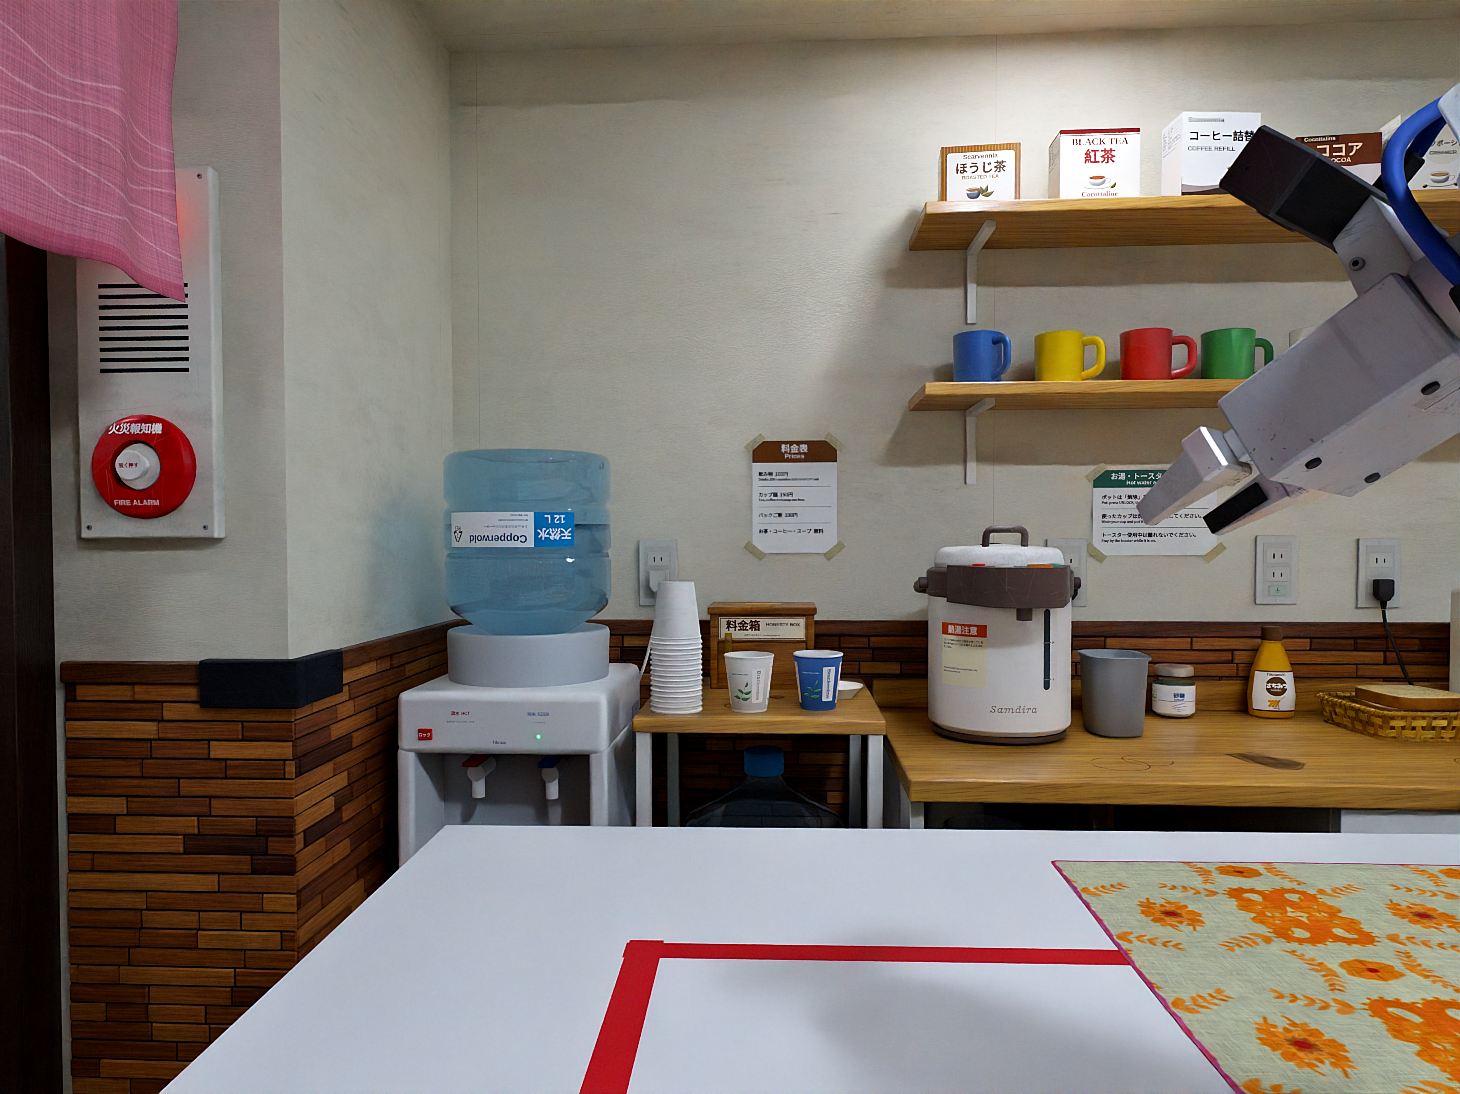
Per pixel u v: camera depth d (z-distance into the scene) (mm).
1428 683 1647
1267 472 397
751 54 1723
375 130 1438
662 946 787
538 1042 640
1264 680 1597
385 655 1438
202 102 1172
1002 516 1717
